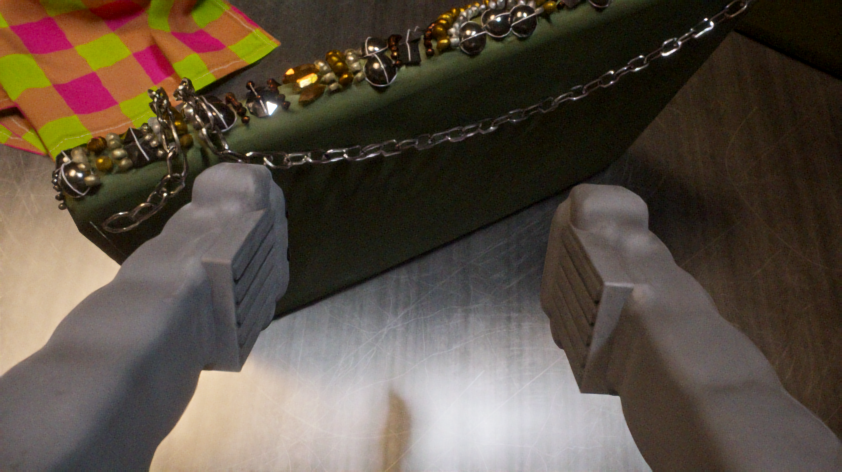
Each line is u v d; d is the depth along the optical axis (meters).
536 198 0.328
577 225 0.125
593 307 0.107
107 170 0.142
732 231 0.349
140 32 0.367
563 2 0.170
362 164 0.192
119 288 0.095
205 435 0.287
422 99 0.173
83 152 0.145
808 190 0.363
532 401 0.303
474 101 0.189
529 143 0.248
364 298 0.318
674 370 0.085
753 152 0.371
